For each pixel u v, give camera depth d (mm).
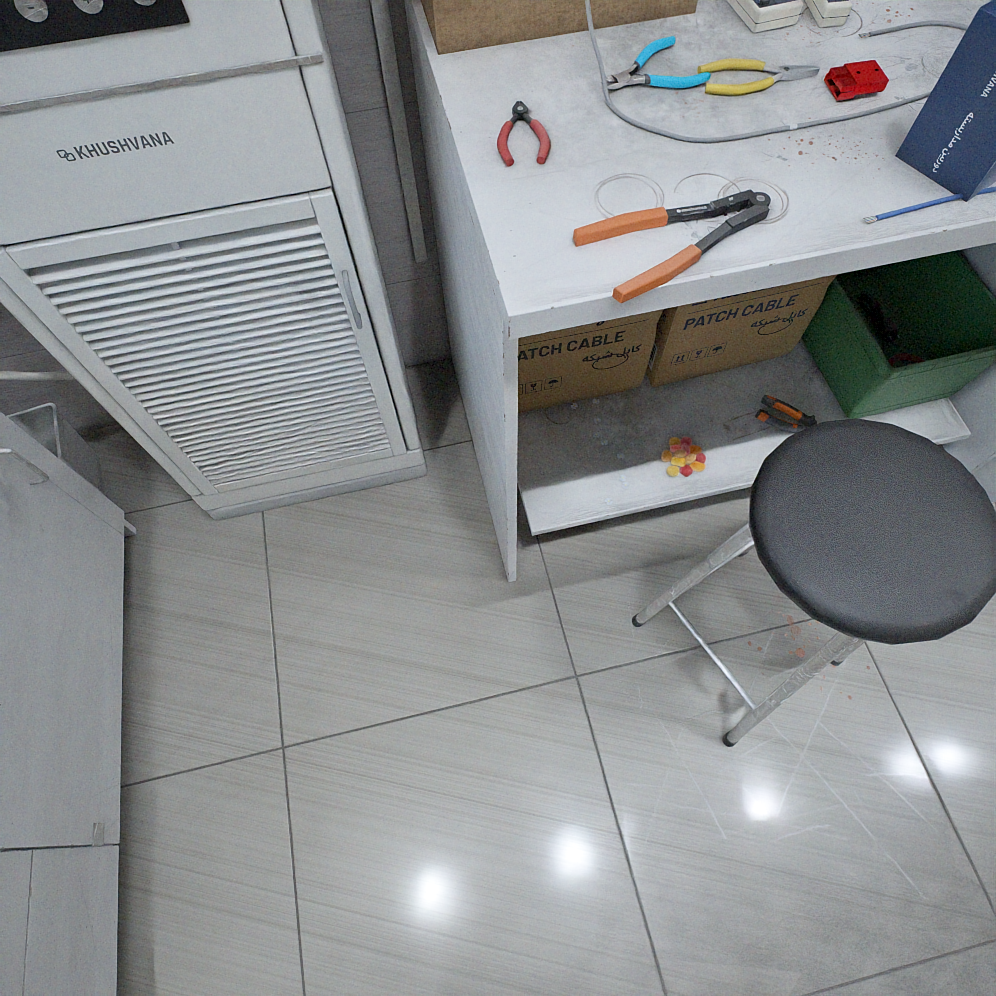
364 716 1341
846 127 764
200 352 1053
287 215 868
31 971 910
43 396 1517
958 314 1420
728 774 1280
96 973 1041
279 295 995
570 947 1164
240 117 750
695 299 697
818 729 1312
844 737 1304
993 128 650
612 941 1167
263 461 1359
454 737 1320
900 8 862
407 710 1344
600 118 780
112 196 796
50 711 1066
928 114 690
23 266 846
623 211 713
